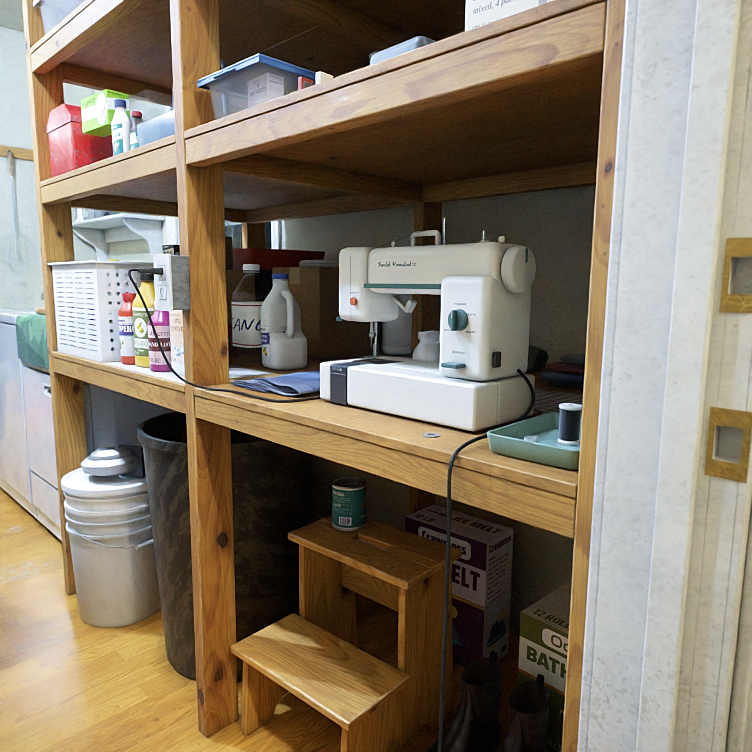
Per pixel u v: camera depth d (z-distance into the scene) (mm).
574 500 680
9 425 2733
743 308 488
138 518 1824
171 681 1603
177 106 1209
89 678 1613
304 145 1247
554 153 1300
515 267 881
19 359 2520
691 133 493
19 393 2566
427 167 1467
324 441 986
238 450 1462
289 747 1379
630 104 540
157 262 1230
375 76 830
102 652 1726
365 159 1380
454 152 1304
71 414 1977
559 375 1322
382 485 2247
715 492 517
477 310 893
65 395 1957
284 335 1552
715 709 535
